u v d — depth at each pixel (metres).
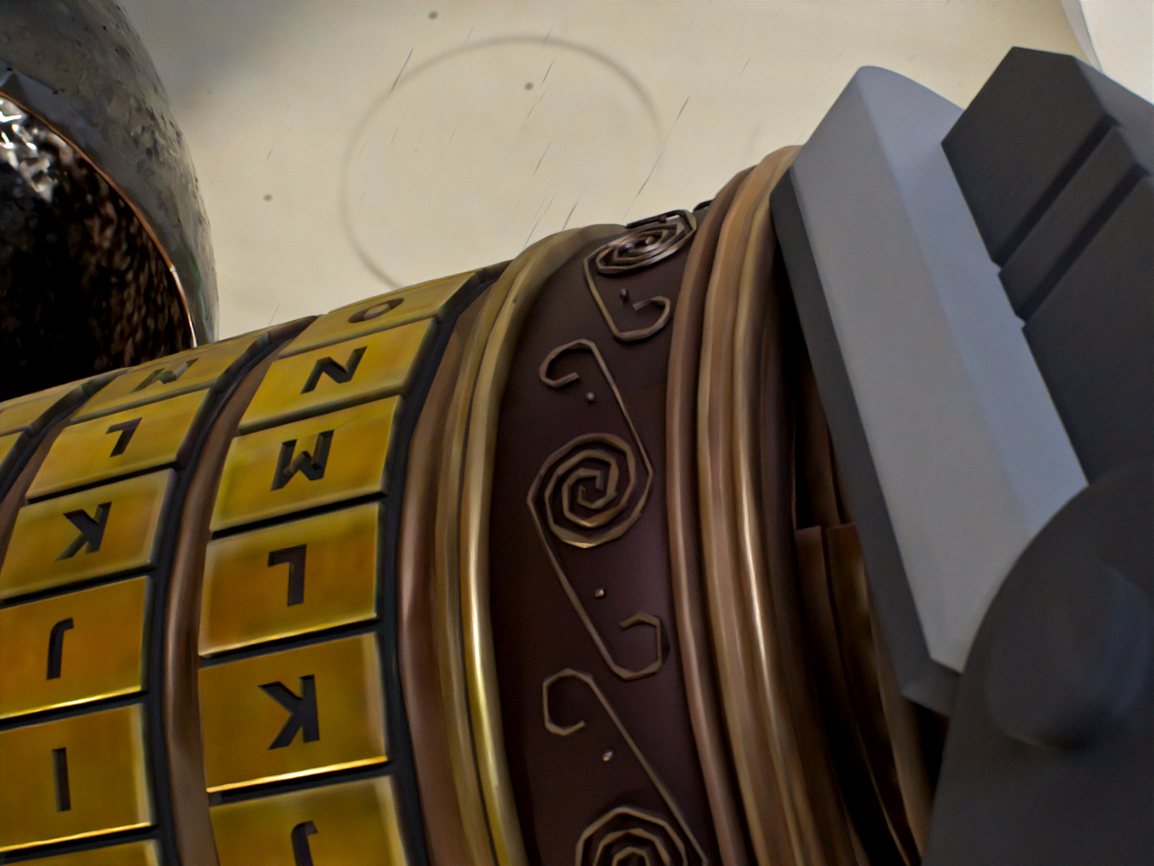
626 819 0.087
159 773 0.097
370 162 0.367
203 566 0.099
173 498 0.103
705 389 0.087
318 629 0.094
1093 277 0.075
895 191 0.083
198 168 0.360
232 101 0.353
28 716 0.101
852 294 0.083
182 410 0.107
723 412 0.087
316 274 0.381
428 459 0.096
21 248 0.336
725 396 0.087
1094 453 0.070
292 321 0.116
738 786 0.084
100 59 0.267
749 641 0.083
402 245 0.381
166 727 0.097
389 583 0.094
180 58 0.345
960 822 0.059
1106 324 0.073
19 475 0.112
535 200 0.381
